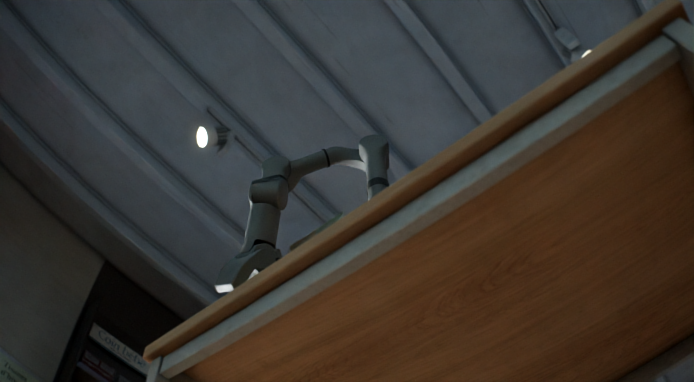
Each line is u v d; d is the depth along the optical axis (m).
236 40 2.715
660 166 0.661
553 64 2.870
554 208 0.690
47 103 2.819
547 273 0.755
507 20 2.724
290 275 0.732
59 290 2.975
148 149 3.012
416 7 2.670
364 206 0.696
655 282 0.788
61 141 2.969
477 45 2.797
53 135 2.941
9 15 2.409
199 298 3.559
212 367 0.846
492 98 2.974
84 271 3.264
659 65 0.538
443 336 0.819
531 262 0.741
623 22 2.734
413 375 0.874
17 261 2.773
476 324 0.808
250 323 0.727
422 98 2.957
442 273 0.742
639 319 0.838
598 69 0.582
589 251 0.737
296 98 2.920
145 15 2.594
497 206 0.683
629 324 0.842
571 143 0.636
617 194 0.683
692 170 0.668
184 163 3.109
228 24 2.664
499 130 0.622
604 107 0.565
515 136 0.618
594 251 0.738
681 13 0.543
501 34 2.766
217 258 3.529
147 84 2.814
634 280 0.780
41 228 3.104
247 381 0.869
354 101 2.948
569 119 0.572
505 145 0.619
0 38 2.546
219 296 3.695
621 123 0.623
